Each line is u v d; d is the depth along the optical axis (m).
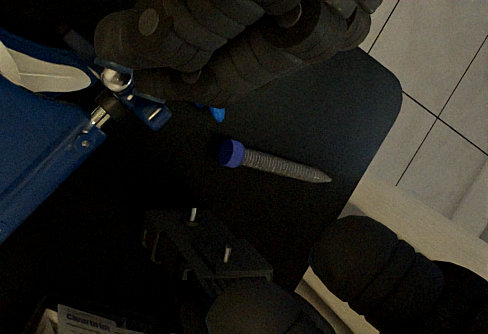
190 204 0.435
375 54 1.625
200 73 0.182
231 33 0.156
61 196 0.382
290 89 0.438
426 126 1.844
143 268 0.436
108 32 0.168
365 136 0.496
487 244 0.675
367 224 0.115
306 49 0.167
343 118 0.476
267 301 0.106
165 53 0.156
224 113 0.397
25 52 0.309
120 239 0.417
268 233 0.485
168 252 0.379
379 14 1.576
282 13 0.154
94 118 0.237
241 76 0.178
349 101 0.472
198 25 0.149
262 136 0.443
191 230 0.395
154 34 0.154
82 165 0.381
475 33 1.785
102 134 0.236
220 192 0.444
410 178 1.906
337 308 0.701
